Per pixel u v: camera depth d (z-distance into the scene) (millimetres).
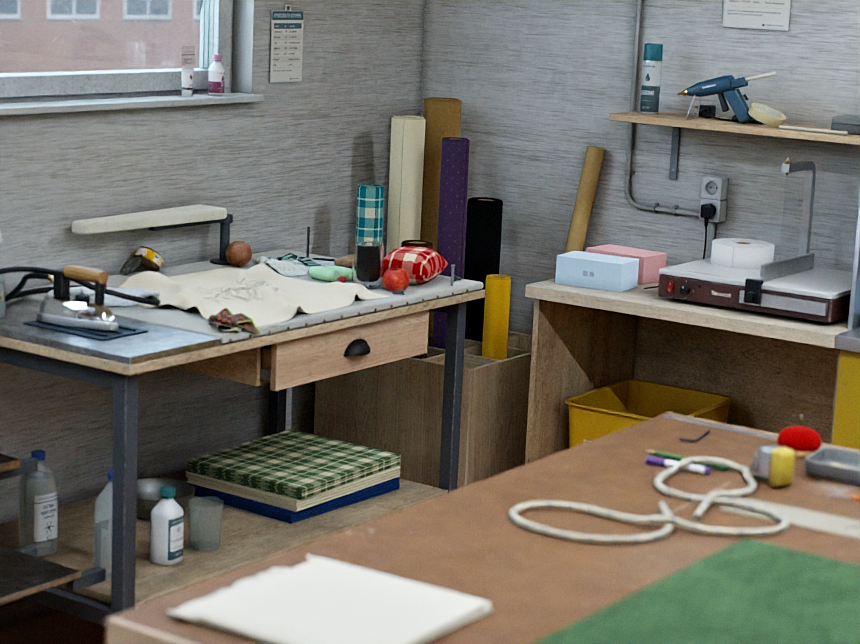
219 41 5219
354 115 5702
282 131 5426
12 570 4038
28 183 4633
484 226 5654
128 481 4063
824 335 4567
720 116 5365
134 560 4118
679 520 2875
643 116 5254
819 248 5240
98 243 4868
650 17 5455
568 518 2924
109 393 4988
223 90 5148
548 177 5736
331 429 5572
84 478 4957
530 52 5713
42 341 4107
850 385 4577
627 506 3005
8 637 4714
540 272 5800
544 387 5197
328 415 5571
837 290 4696
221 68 5131
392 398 5419
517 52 5741
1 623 4770
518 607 2507
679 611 2511
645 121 5241
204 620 2383
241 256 5102
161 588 4258
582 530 2865
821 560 2761
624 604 2530
